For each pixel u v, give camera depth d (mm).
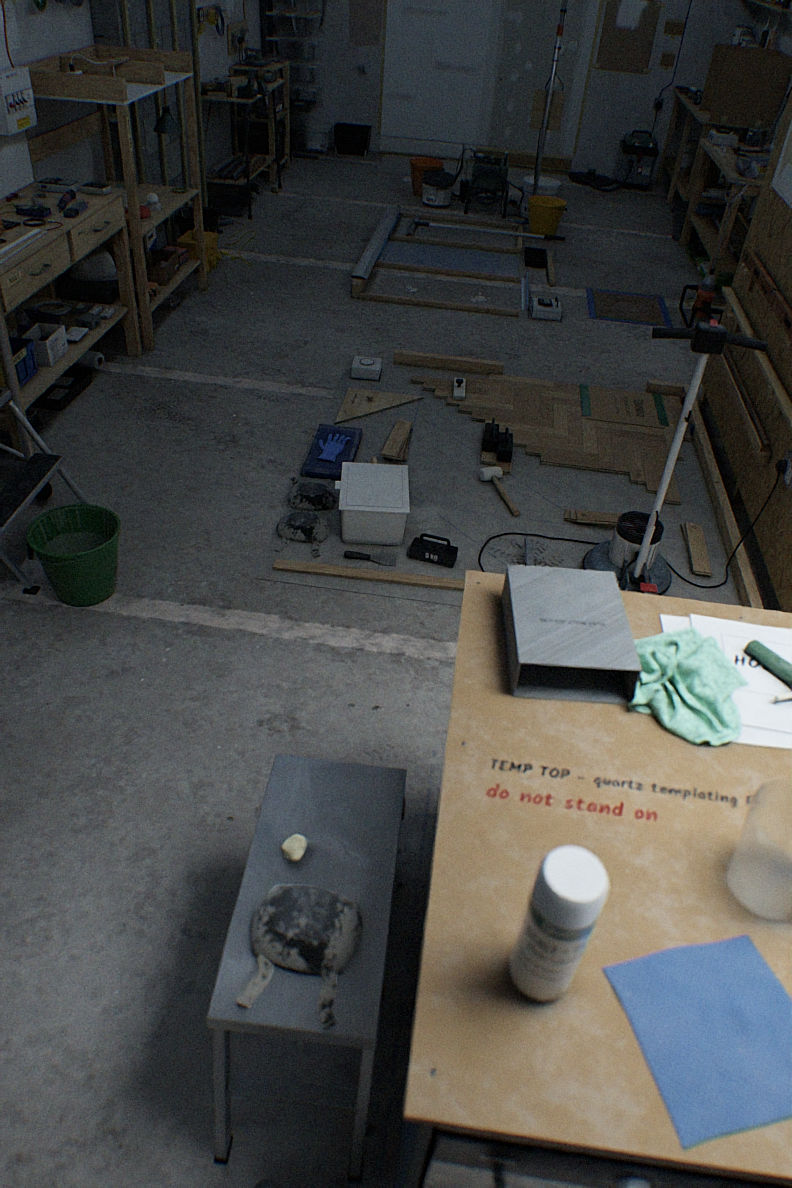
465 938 1193
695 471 4053
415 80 8415
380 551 3383
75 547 3102
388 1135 1778
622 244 6877
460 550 3425
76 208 3735
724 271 5888
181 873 2225
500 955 1176
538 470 3959
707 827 1367
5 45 3729
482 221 6985
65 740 2542
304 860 1713
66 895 2153
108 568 2956
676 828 1362
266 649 2908
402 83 8447
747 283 4021
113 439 3930
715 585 3343
